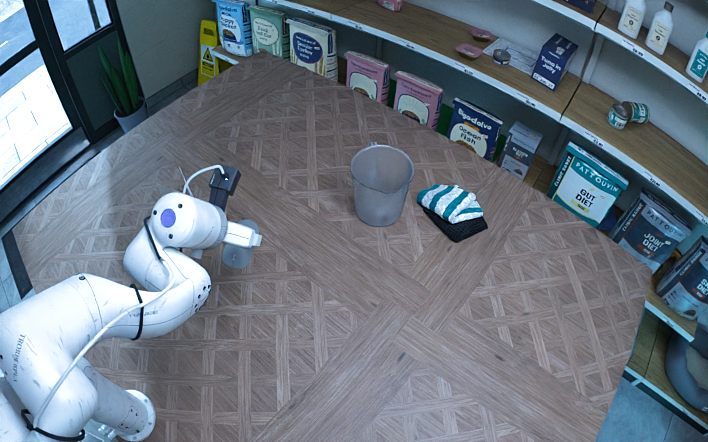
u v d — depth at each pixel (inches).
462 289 37.77
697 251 39.51
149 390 30.57
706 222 35.65
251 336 34.52
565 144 61.16
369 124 52.28
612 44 44.20
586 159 46.46
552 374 32.08
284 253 39.98
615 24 36.15
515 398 30.95
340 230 41.81
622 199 58.35
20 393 9.90
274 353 33.64
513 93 48.01
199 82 108.20
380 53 75.91
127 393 26.87
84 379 12.10
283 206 43.62
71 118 87.62
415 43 53.74
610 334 34.12
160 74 104.69
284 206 43.62
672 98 41.45
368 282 38.18
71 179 46.30
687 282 42.36
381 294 37.42
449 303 36.86
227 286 37.52
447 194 42.41
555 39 46.96
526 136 57.85
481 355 33.62
